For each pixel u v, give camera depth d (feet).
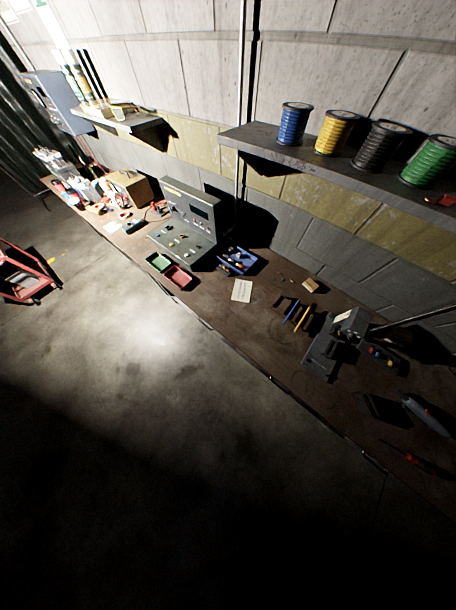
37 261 5.935
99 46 2.078
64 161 4.010
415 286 1.806
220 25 1.253
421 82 0.900
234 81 1.496
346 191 1.608
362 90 1.069
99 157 4.981
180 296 2.573
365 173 1.065
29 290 5.423
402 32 0.823
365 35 0.905
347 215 1.770
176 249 2.795
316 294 2.605
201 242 2.876
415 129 1.044
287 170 1.839
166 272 2.710
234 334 2.289
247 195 2.497
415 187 0.983
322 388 1.959
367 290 2.302
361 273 2.177
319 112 1.298
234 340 2.249
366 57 0.959
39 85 2.873
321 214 1.961
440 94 0.888
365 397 1.765
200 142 2.283
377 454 1.636
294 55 1.142
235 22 1.191
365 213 1.636
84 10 1.825
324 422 3.587
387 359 2.051
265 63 1.271
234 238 3.204
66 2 1.880
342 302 2.539
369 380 1.995
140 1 1.440
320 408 1.856
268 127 1.513
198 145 2.344
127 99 2.499
